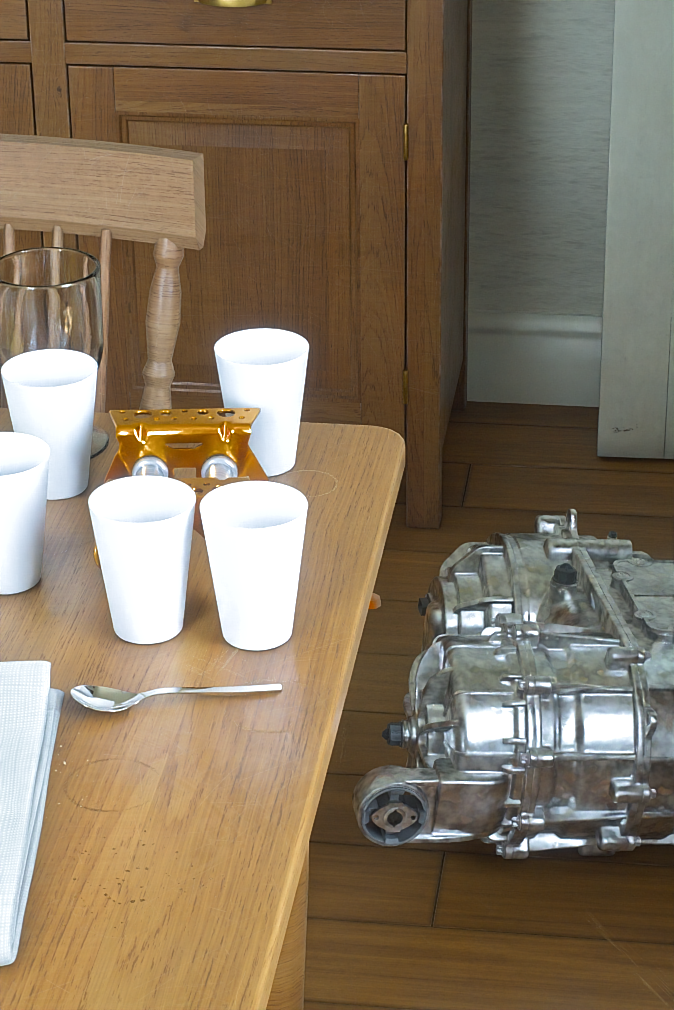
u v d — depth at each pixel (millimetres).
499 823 2748
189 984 1462
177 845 1588
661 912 2791
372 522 1984
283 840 1592
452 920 2783
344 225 3443
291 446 2054
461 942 2746
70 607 1866
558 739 2728
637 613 2846
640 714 2732
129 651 1807
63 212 2394
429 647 2805
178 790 1645
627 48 3528
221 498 1807
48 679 1719
